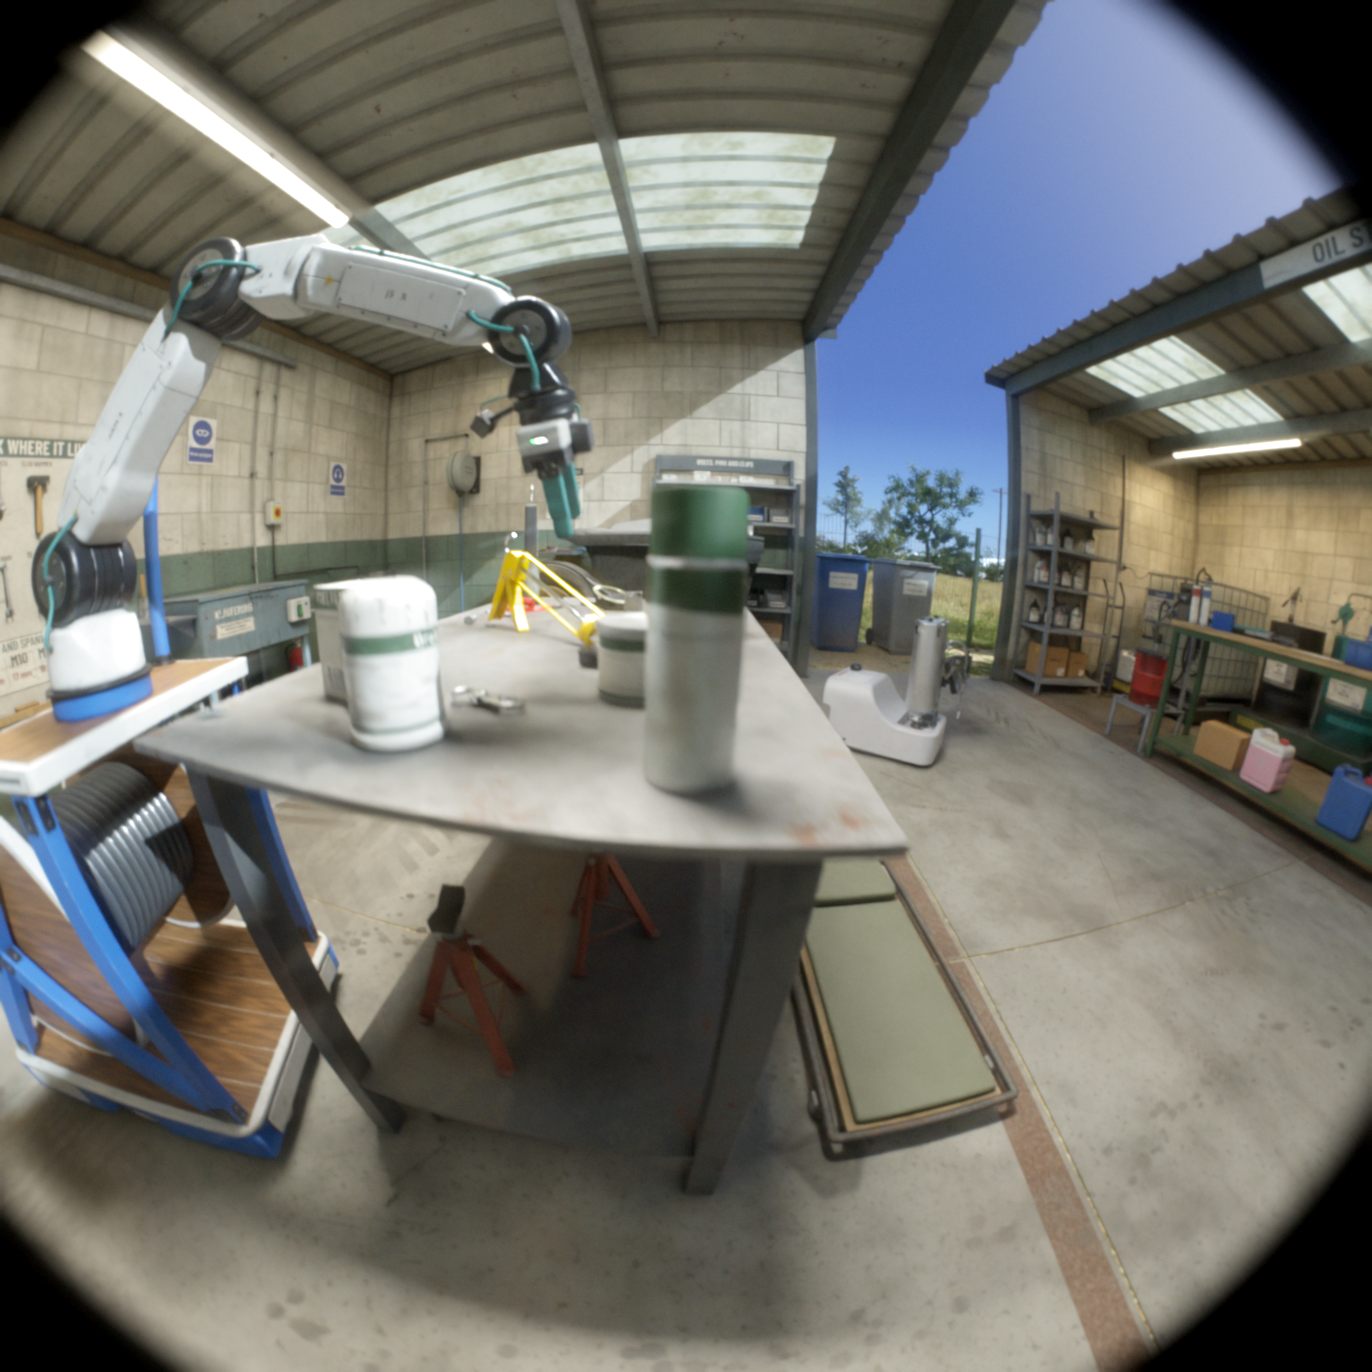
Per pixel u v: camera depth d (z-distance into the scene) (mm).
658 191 1637
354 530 3441
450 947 610
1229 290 868
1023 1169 424
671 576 296
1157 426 2709
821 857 268
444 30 568
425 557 3927
